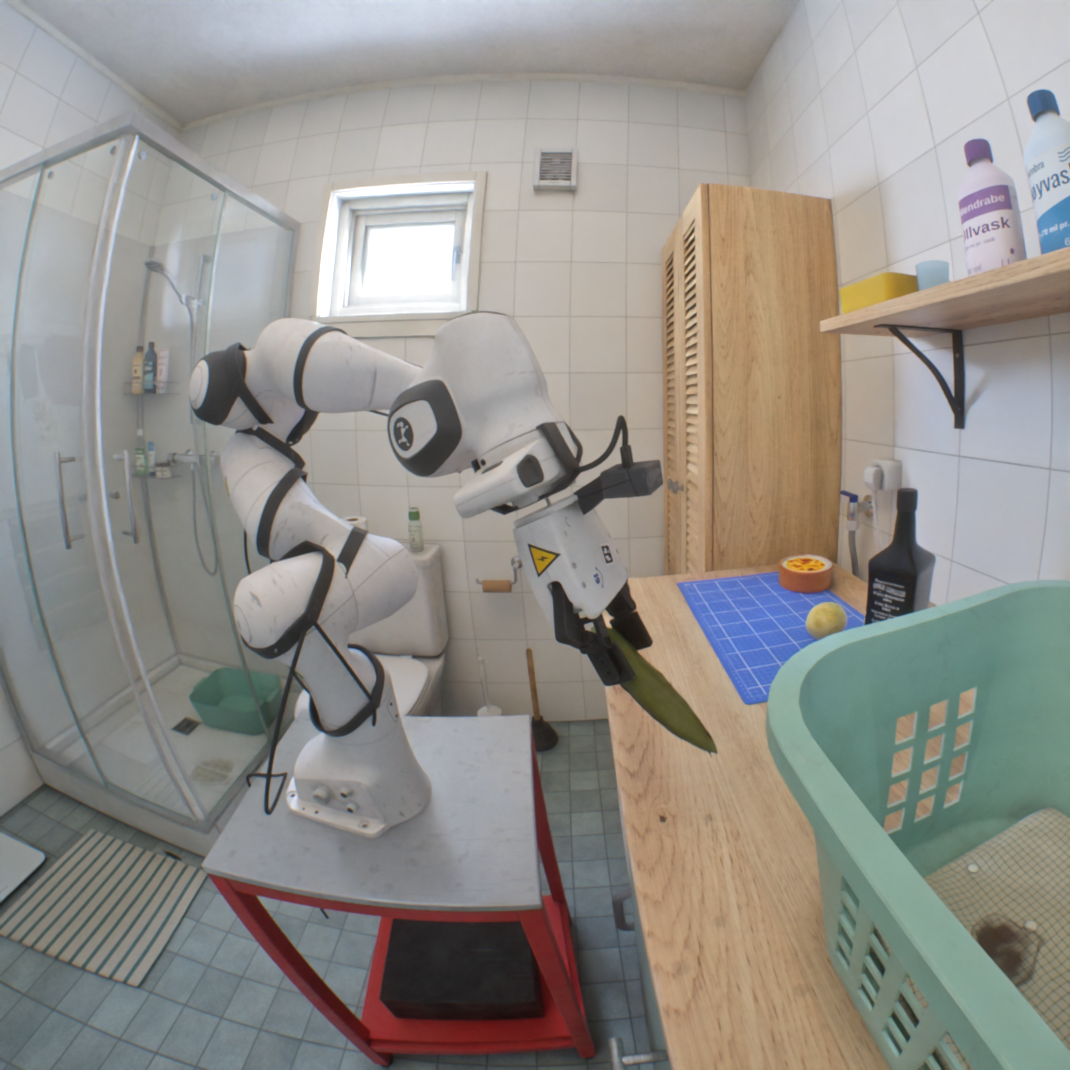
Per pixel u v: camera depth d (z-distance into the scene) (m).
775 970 0.164
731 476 1.089
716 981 0.159
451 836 0.394
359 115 1.435
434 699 1.248
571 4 1.195
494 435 0.373
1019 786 0.260
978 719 0.288
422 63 1.381
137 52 0.725
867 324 0.703
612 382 1.622
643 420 1.641
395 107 1.464
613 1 1.195
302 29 1.016
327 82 1.341
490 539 1.536
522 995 0.356
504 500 0.327
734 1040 0.110
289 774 0.413
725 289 1.090
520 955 0.446
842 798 0.144
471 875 0.338
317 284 1.407
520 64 1.488
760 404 1.103
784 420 1.115
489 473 0.340
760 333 1.105
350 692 0.403
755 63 1.523
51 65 0.465
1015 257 0.465
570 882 0.807
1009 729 0.284
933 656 0.291
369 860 0.318
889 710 0.277
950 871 0.202
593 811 1.095
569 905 0.727
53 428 0.491
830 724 0.257
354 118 1.431
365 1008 0.274
